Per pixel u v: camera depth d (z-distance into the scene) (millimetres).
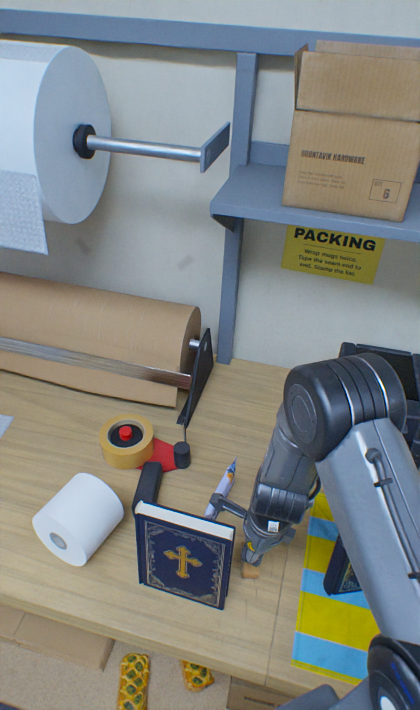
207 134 1109
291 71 1000
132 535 949
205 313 1370
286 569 907
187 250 1278
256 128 1076
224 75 1035
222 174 1149
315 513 1002
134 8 1010
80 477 912
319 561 920
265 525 691
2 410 1198
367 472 429
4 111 814
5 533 942
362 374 461
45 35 1034
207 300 1345
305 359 1368
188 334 1164
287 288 1265
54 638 1415
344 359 481
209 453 1117
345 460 441
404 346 1270
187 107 1088
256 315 1332
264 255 1232
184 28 962
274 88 1025
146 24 975
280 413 548
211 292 1328
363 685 430
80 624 841
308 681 764
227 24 984
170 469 1064
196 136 1117
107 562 904
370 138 788
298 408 481
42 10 1056
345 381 453
